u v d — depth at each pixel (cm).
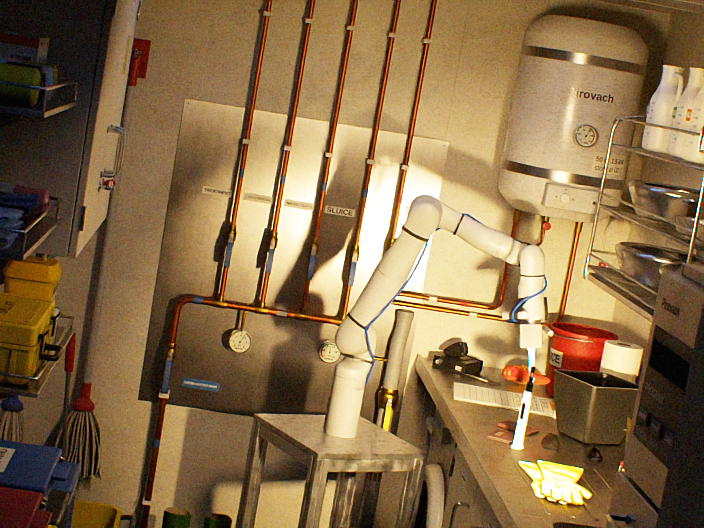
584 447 386.5
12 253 261.4
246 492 426.8
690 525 122.0
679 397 223.4
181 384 470.2
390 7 457.9
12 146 317.7
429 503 416.4
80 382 468.1
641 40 435.0
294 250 466.5
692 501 122.5
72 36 315.2
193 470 475.0
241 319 468.5
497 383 447.6
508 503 319.4
